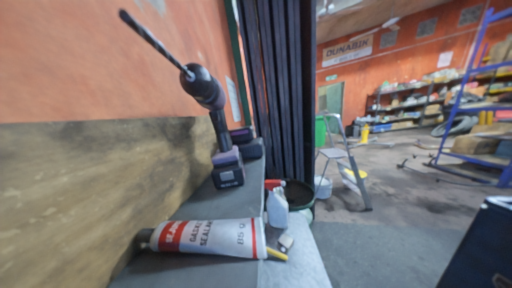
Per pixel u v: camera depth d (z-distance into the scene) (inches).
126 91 7.37
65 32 5.29
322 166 101.79
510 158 54.15
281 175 51.69
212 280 4.26
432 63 132.96
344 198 65.18
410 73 139.60
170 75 11.08
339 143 145.68
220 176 9.45
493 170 56.38
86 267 4.34
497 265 19.39
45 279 3.58
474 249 21.52
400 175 73.64
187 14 15.08
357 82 153.39
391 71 142.69
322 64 155.30
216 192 9.60
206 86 5.66
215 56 22.95
